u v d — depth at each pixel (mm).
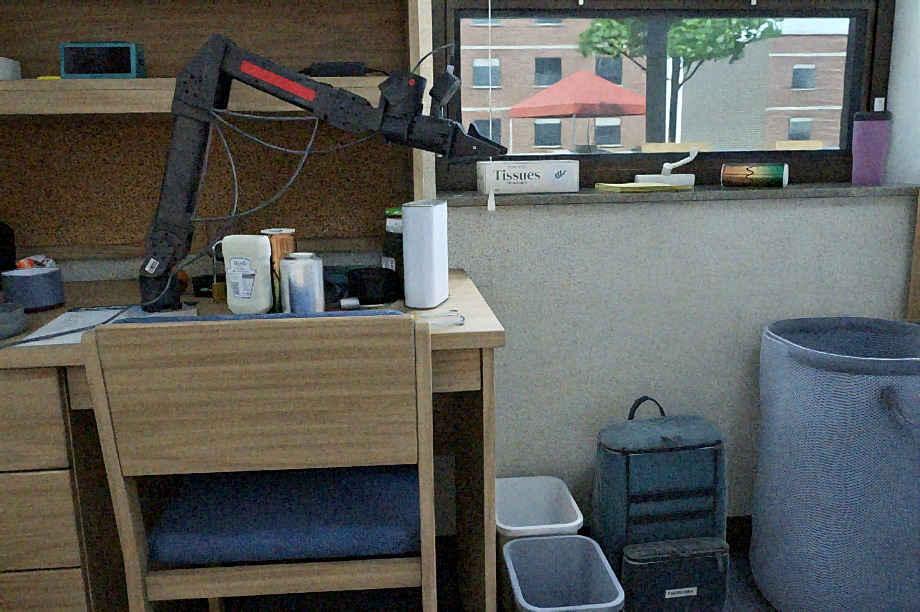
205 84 1191
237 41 1594
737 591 1793
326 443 1081
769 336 1659
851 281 1854
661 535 1673
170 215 1241
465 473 1555
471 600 1527
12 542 1161
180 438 1062
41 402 1124
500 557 1637
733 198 1752
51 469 1152
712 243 1799
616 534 1661
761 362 1701
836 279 1849
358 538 1190
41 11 1545
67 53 1379
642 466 1644
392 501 1276
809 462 1550
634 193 1727
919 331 1701
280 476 1369
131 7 1561
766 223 1803
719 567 1622
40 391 1121
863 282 1858
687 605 1649
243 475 1378
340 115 1243
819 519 1556
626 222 1768
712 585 1650
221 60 1206
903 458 1490
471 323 1203
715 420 1889
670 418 1723
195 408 1047
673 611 1648
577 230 1760
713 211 1785
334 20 1606
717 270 1813
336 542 1188
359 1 1603
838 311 1866
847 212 1819
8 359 1092
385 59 1631
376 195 1679
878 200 1821
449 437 1767
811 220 1813
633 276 1795
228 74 1214
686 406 1874
